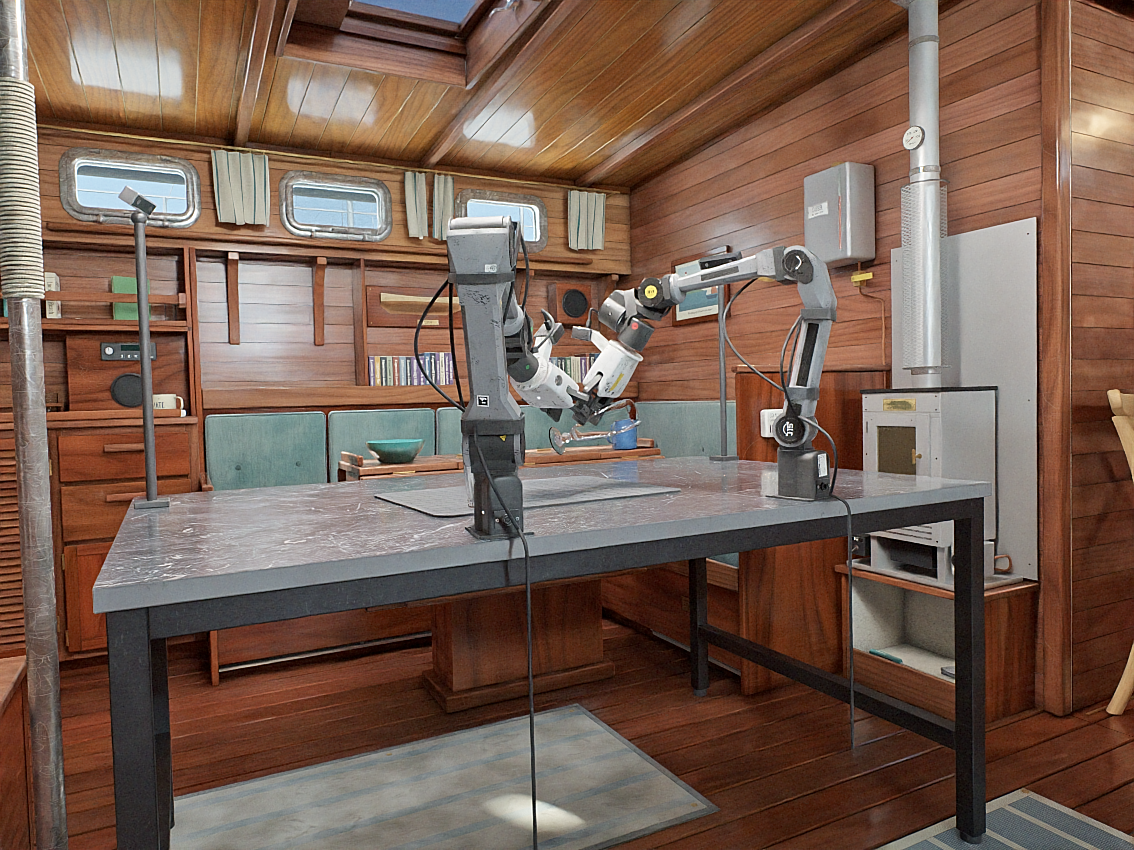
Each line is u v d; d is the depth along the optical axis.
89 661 2.624
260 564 0.894
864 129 2.585
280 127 2.958
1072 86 2.049
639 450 2.454
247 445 3.025
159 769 1.452
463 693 2.228
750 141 3.093
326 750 1.993
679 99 2.883
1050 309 2.048
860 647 2.419
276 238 3.096
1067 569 2.064
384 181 3.349
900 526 1.378
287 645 2.588
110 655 0.811
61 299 2.758
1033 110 2.079
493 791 1.754
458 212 3.500
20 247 1.063
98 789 1.820
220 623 0.860
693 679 2.297
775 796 1.706
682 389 3.579
